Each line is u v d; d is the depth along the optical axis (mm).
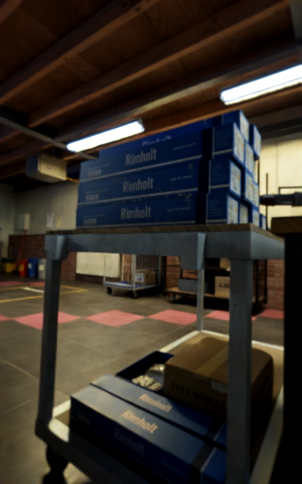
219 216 539
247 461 450
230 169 535
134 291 3924
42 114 3840
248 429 456
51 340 798
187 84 2877
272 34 2471
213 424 686
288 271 441
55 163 5234
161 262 4599
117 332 2261
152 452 611
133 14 2106
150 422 686
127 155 701
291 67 2398
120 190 708
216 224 492
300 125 3473
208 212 554
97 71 3062
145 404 766
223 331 2394
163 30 2467
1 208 7734
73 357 1704
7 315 2704
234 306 466
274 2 1991
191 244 477
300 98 3451
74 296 3940
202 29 2346
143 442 628
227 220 533
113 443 685
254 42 2571
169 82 3216
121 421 686
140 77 3142
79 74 3125
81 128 3928
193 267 472
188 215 581
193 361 862
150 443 616
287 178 3629
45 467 839
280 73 2404
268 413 862
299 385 422
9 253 7816
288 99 3481
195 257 471
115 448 679
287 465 425
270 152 3781
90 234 696
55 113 3680
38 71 2828
